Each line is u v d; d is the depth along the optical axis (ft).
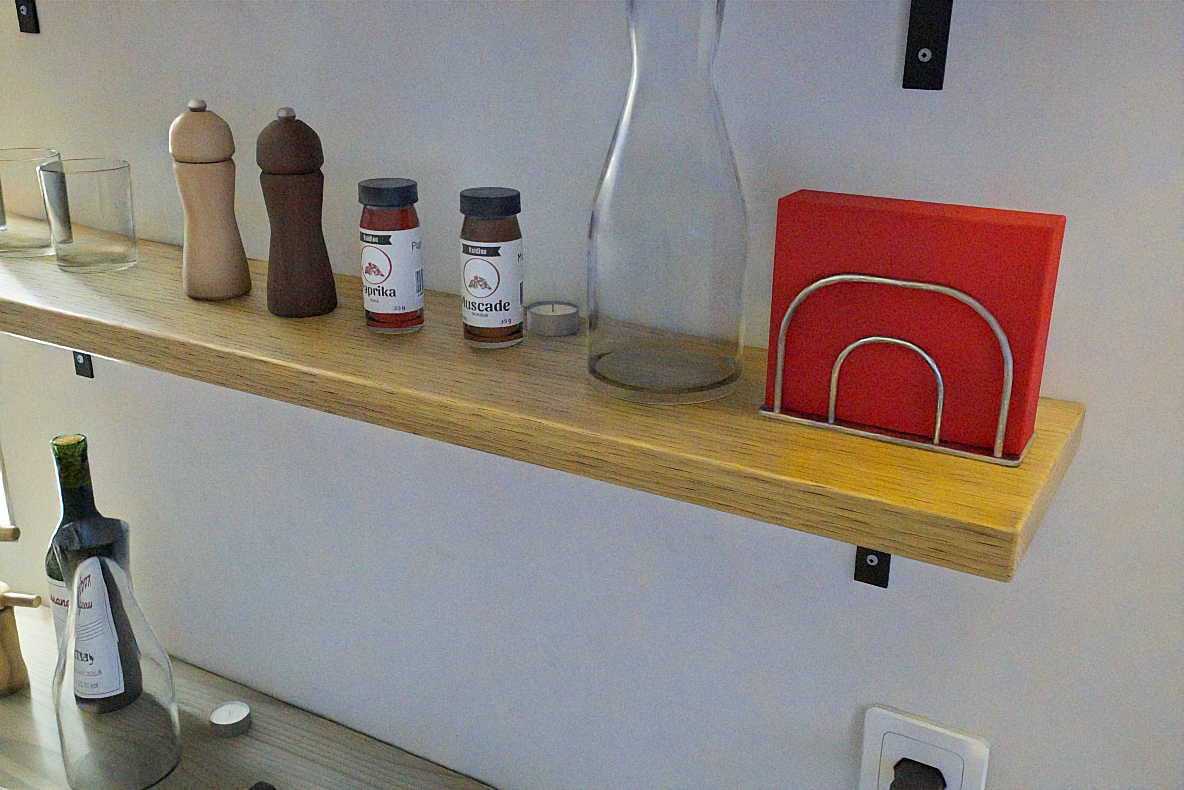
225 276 2.970
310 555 3.690
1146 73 2.123
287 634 3.866
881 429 2.160
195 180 2.883
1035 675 2.574
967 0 2.236
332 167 3.164
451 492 3.301
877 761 2.816
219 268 2.959
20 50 3.662
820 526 1.980
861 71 2.375
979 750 2.669
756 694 2.972
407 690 3.647
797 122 2.473
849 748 2.878
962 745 2.687
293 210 2.767
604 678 3.217
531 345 2.658
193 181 2.884
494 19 2.772
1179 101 2.110
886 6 2.313
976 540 1.846
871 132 2.401
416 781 3.575
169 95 3.394
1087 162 2.214
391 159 3.054
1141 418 2.302
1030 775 2.653
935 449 2.091
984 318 1.986
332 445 3.490
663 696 3.129
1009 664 2.597
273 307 2.849
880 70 2.355
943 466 2.036
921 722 2.729
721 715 3.049
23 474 4.369
